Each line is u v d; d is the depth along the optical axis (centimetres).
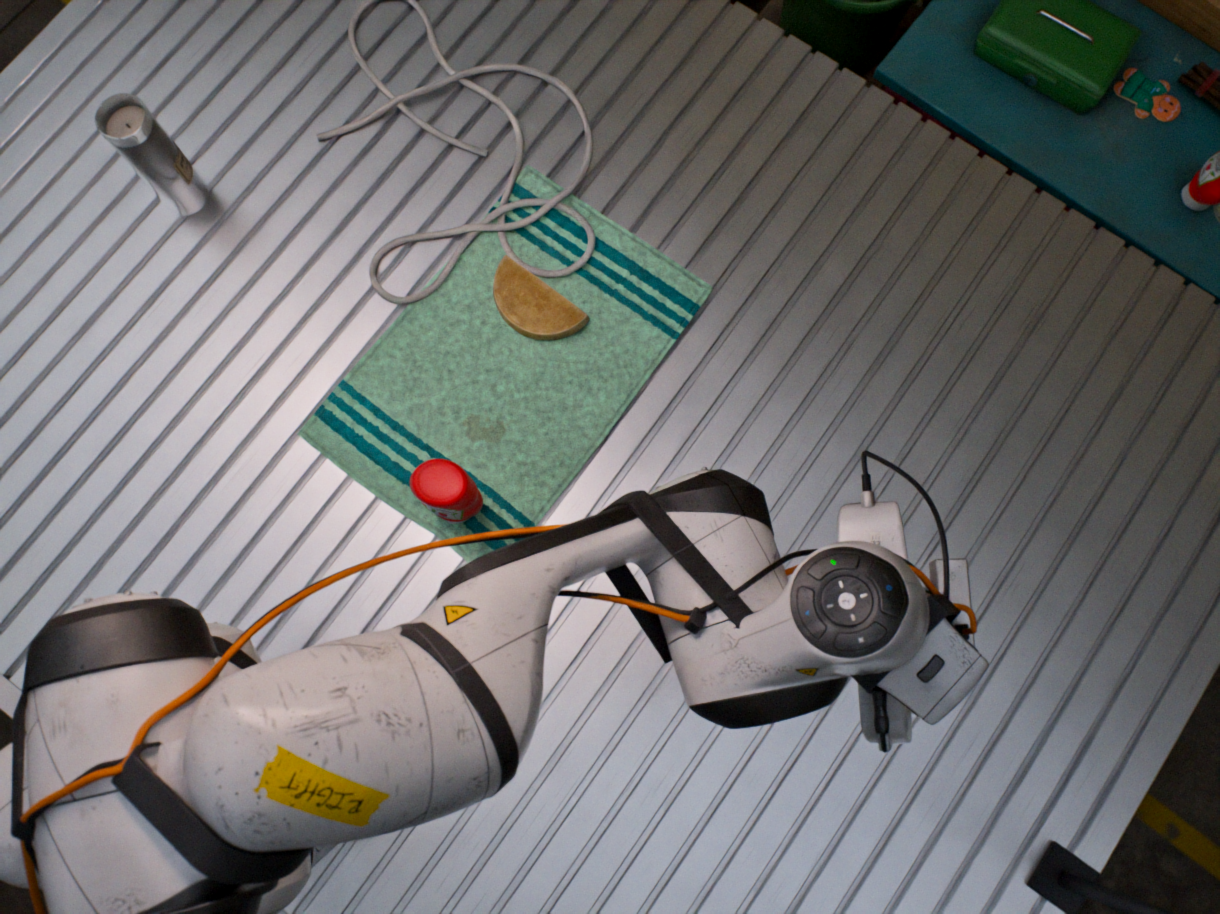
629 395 131.3
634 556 69.9
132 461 129.8
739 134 140.6
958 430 130.5
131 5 145.8
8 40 245.2
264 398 131.8
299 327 135.3
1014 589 125.7
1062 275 136.8
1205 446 129.9
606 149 140.1
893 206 138.0
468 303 134.4
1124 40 147.9
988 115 152.6
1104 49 147.6
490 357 132.6
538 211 135.5
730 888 117.6
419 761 53.3
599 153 139.9
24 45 244.9
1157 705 122.8
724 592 68.3
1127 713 122.1
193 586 126.1
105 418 131.2
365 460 129.4
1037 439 130.2
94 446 130.3
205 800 50.8
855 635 62.4
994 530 127.4
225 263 136.9
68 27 145.0
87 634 55.5
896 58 154.9
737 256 137.6
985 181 138.8
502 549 63.4
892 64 154.6
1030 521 127.7
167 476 129.4
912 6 193.8
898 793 120.1
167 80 142.9
